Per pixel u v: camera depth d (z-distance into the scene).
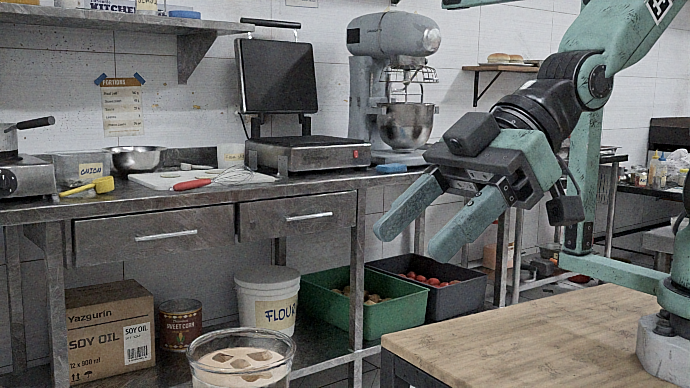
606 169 3.773
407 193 0.574
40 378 2.146
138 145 2.387
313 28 2.788
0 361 2.200
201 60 2.492
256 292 2.419
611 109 4.346
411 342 0.854
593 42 0.588
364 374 2.761
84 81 2.239
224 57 2.550
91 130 2.276
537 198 0.517
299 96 2.593
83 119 2.254
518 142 0.513
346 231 3.064
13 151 1.765
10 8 1.765
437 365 0.785
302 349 2.414
